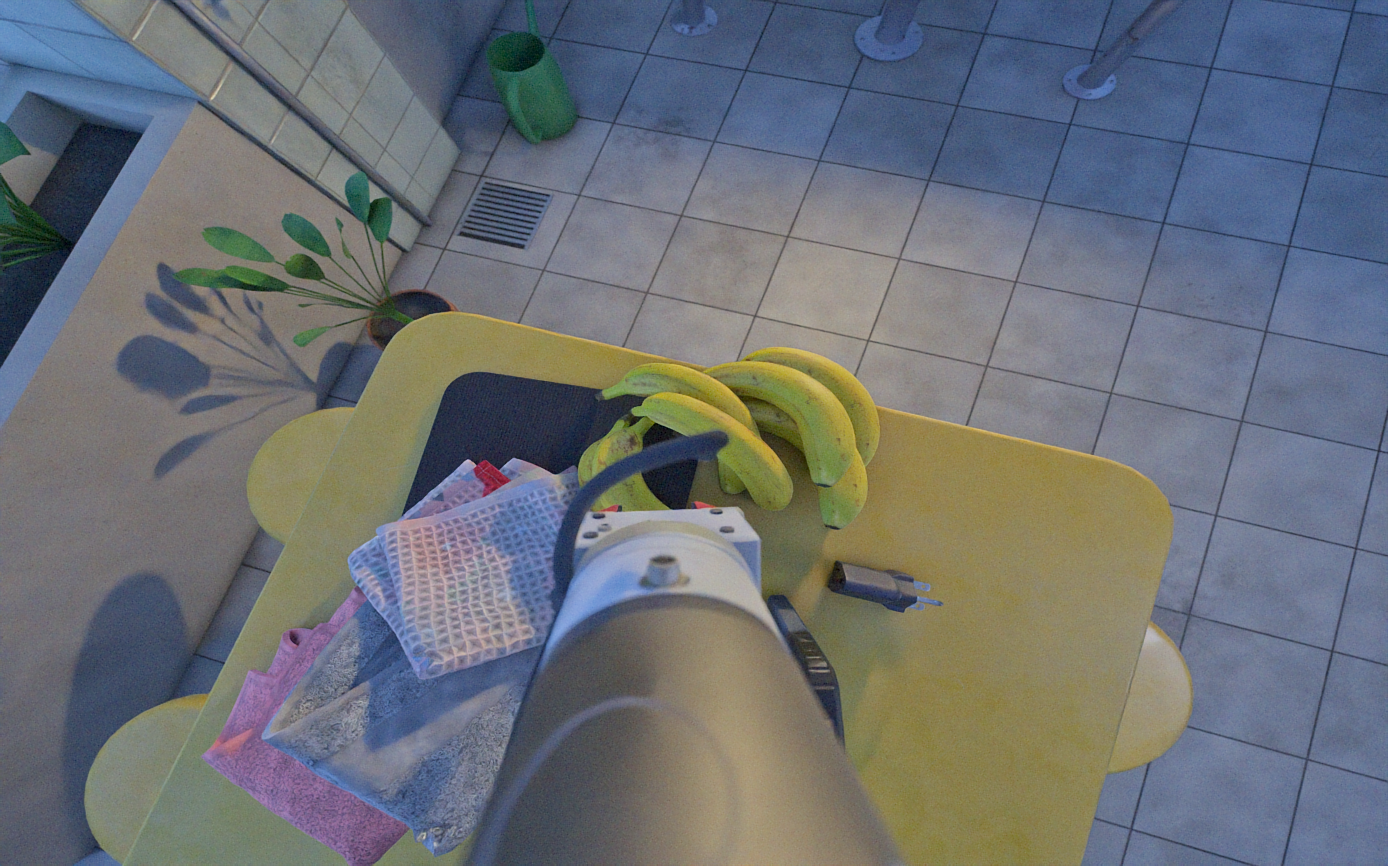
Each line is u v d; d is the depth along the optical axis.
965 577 0.320
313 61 0.834
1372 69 1.132
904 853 0.298
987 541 0.322
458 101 1.274
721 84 1.233
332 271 1.046
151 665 1.002
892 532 0.327
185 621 1.037
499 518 0.317
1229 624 0.973
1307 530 0.990
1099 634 0.309
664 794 0.050
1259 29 1.165
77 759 0.932
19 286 0.765
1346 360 1.036
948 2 1.229
